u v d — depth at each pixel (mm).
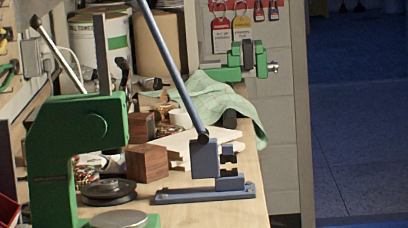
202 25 4102
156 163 2087
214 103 2653
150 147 2105
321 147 5650
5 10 2456
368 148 5554
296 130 4180
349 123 6143
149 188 2042
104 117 1672
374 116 6269
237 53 2937
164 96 2569
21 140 2263
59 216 1711
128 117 2402
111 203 1943
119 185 1998
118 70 3246
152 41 3210
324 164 5313
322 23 10387
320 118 6327
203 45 4120
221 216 1835
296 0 4058
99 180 2096
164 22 3191
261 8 4080
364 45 8867
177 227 1795
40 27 1717
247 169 2121
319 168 5248
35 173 1694
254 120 2593
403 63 7905
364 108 6502
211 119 2573
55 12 3136
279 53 4120
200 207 1896
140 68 3269
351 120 6213
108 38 3210
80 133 1669
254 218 1810
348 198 4726
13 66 2440
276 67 2983
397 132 5843
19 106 2624
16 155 2389
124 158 2286
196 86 2754
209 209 1880
